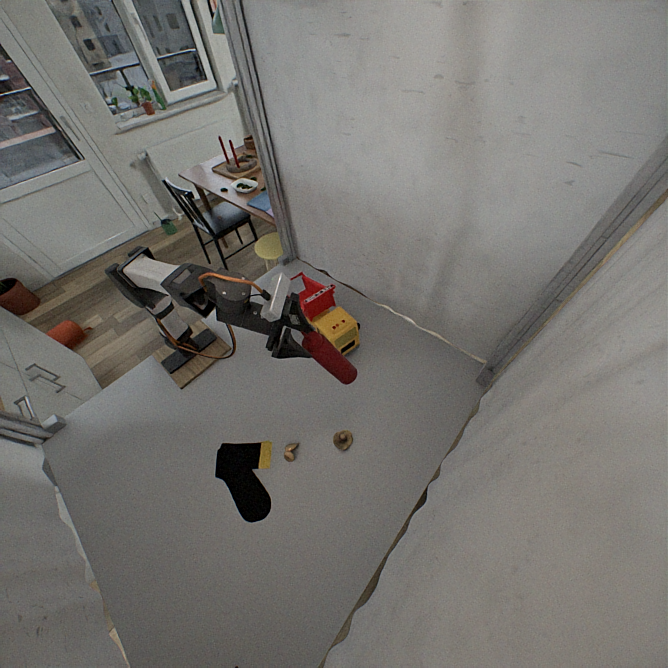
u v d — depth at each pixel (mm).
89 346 2163
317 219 1018
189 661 549
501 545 219
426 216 704
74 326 2147
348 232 943
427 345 949
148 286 580
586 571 131
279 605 588
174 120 2760
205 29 2586
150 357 1003
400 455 747
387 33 507
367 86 592
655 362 174
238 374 934
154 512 708
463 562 255
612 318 298
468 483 430
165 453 795
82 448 821
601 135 416
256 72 767
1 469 677
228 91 2978
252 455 770
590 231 485
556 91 417
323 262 1184
